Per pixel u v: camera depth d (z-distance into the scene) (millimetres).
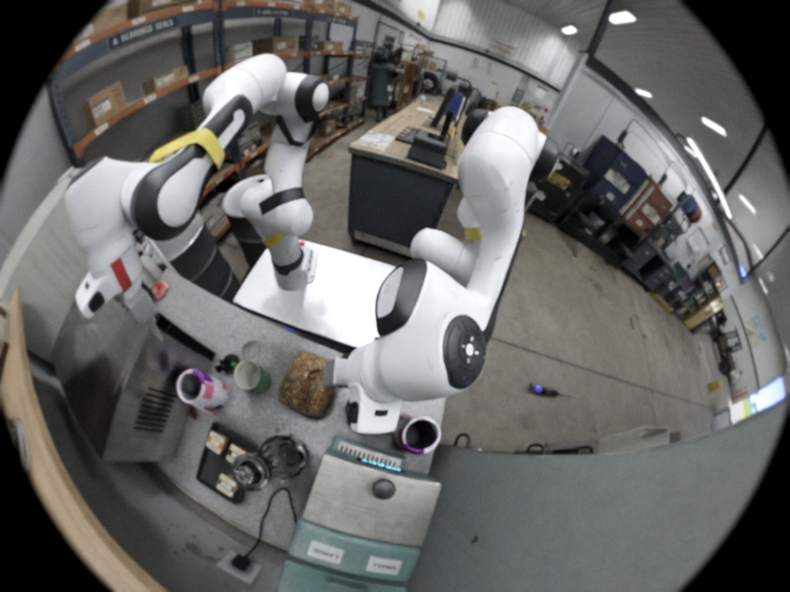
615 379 1825
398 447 542
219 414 476
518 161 253
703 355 2946
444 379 188
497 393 1579
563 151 2472
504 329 1899
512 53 5418
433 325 206
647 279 2934
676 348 2520
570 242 3030
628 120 1623
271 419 513
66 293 205
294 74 323
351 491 251
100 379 194
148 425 276
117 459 155
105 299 143
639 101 1264
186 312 596
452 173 1291
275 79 271
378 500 250
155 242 899
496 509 254
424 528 231
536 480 220
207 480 361
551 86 5930
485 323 304
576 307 2263
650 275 2852
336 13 1312
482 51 5817
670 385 1948
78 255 240
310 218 577
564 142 2495
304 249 827
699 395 1984
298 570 154
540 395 1616
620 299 2642
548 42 4286
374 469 276
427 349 196
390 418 287
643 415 1603
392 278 289
